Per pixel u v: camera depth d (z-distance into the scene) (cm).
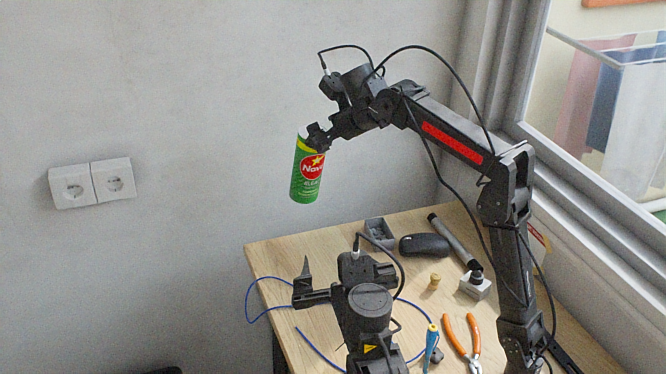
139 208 142.4
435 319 125.2
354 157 157.6
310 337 119.9
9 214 131.5
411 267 138.5
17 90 118.4
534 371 108.1
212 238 154.9
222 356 179.5
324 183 158.6
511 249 99.5
